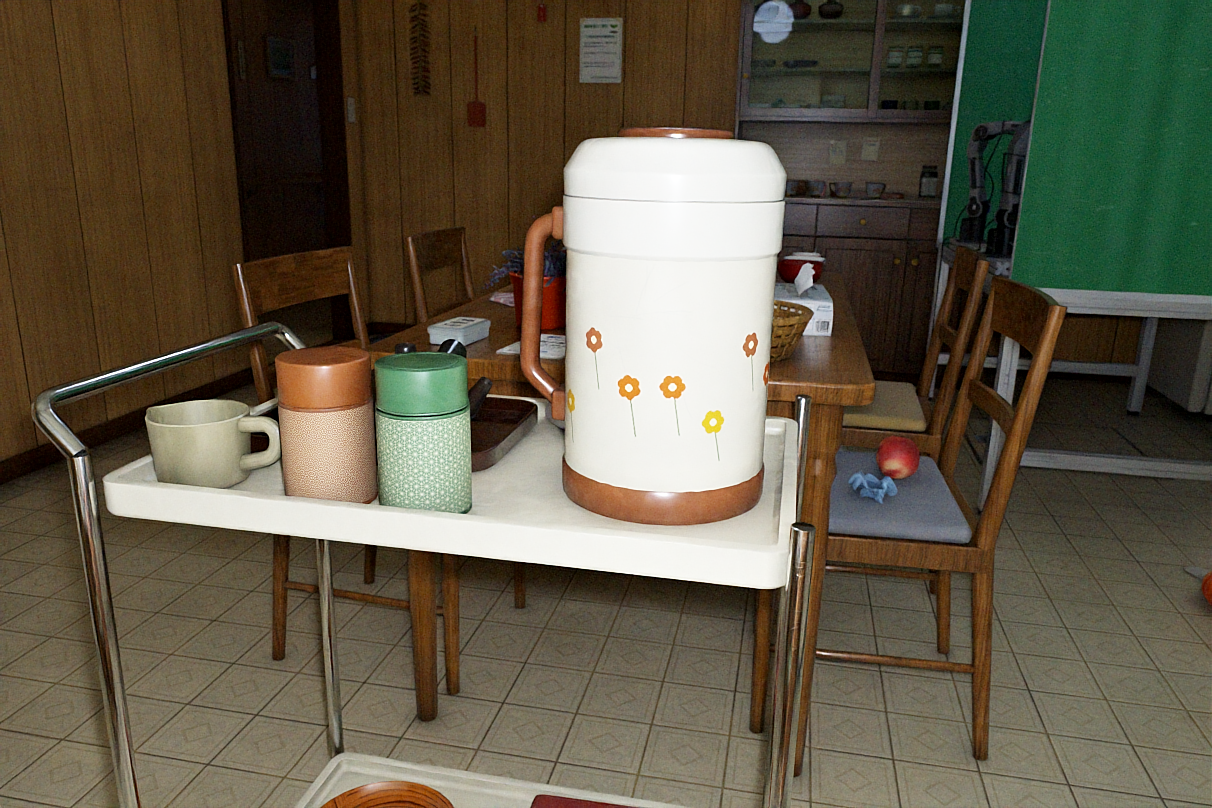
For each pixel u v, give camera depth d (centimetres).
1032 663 197.0
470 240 505.7
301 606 214.3
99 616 80.5
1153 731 174.2
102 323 324.0
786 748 69.7
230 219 392.3
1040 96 242.7
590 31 463.0
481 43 476.0
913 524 155.2
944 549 154.4
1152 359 428.5
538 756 163.0
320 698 178.6
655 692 183.2
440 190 501.7
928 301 420.9
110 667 82.1
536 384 83.8
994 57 374.9
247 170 628.2
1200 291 247.6
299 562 237.0
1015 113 378.2
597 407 75.6
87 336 317.5
